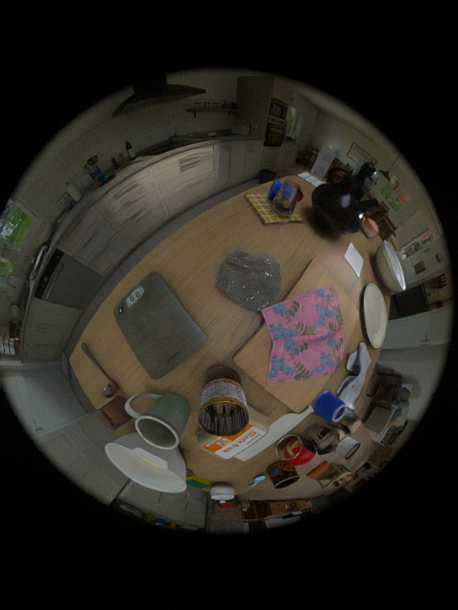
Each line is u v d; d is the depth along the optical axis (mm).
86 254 803
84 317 1186
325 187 220
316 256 332
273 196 333
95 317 290
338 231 282
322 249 340
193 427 228
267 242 338
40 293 443
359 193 144
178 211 1361
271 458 187
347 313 269
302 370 240
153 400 244
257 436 166
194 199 1364
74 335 1121
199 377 262
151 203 1005
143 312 277
